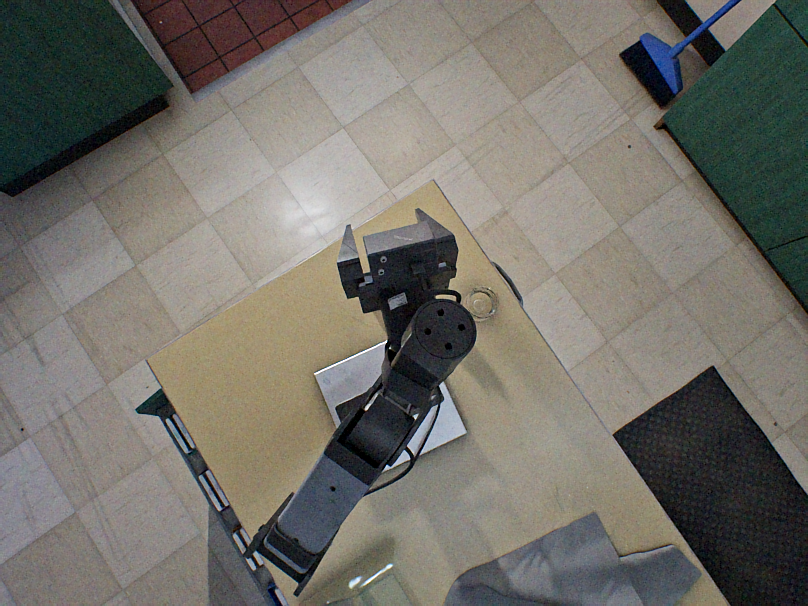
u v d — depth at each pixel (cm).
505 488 100.7
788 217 175.3
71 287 198.3
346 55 213.7
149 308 197.4
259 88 211.1
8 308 196.9
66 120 184.4
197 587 183.1
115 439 190.2
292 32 214.9
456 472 101.0
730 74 163.8
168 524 186.1
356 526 99.4
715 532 186.9
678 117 193.0
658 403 193.4
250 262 200.5
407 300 57.5
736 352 197.3
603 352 196.8
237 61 212.8
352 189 205.2
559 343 197.1
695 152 195.5
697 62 214.8
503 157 207.8
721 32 201.9
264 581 118.3
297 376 103.4
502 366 104.2
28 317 196.5
